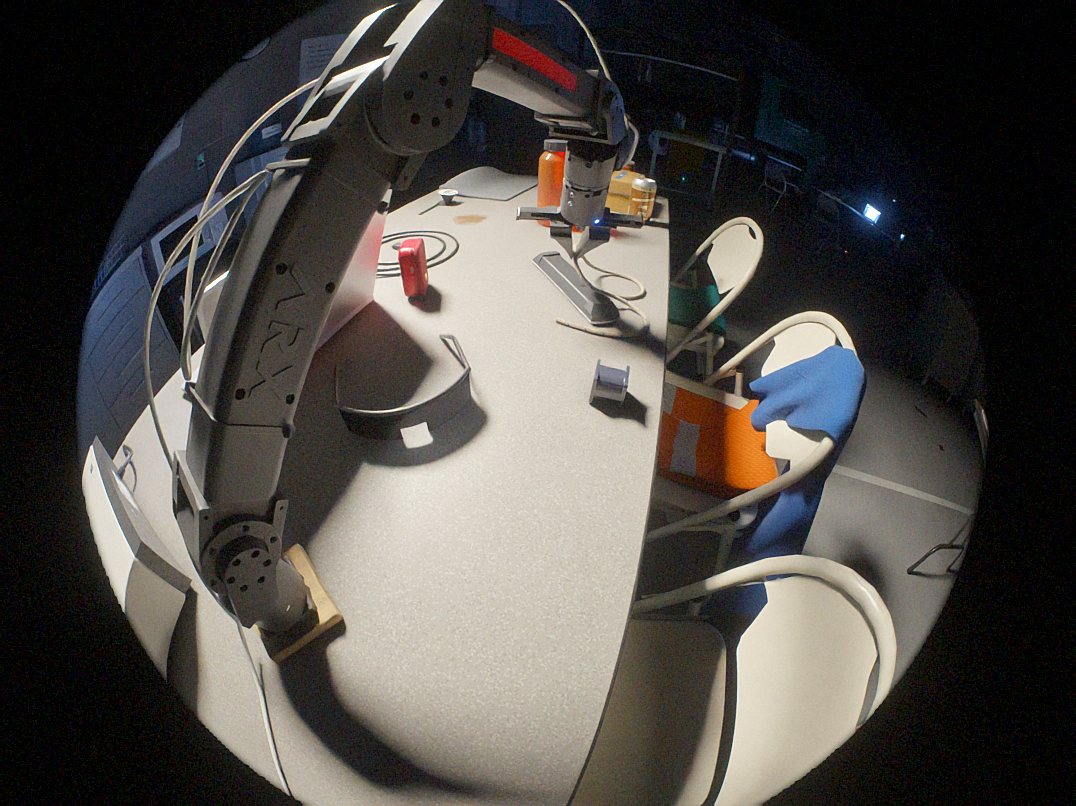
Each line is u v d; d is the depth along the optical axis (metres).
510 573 0.283
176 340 1.249
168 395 0.395
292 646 0.207
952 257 1.681
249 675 0.185
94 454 0.193
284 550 0.274
